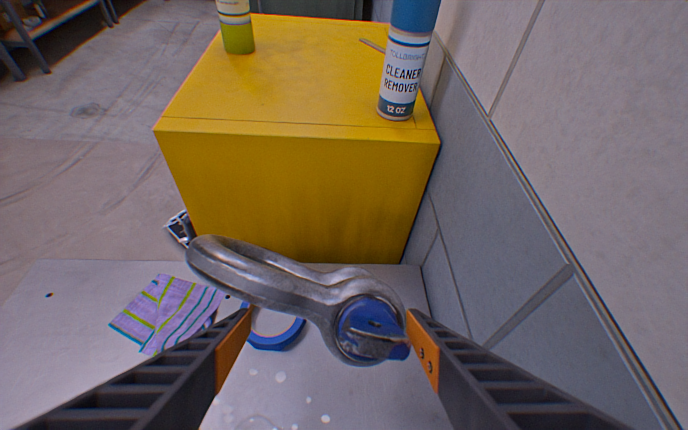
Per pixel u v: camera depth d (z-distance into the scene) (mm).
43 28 2757
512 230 325
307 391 456
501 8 357
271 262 218
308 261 761
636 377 194
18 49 3063
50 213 1759
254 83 611
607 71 220
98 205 1822
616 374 207
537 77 293
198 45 3430
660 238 182
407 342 137
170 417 81
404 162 548
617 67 212
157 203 1865
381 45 791
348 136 513
